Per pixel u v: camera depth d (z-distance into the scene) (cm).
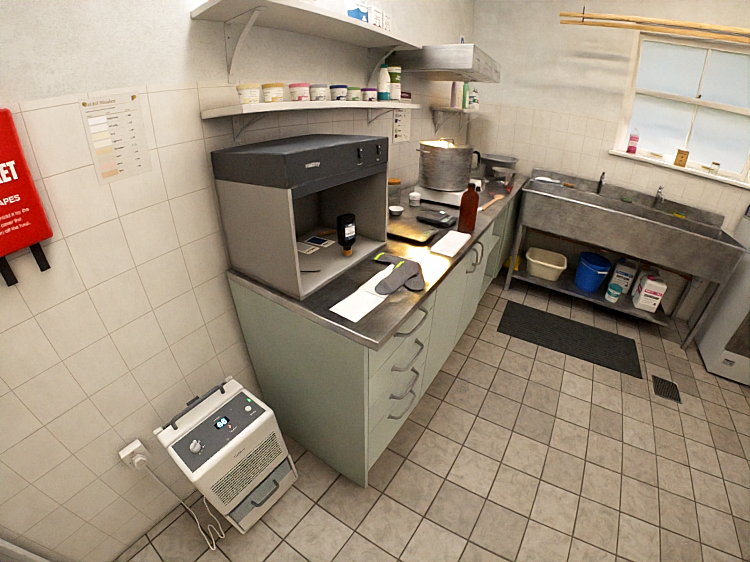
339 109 123.9
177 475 103.7
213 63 73.9
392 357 93.9
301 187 73.0
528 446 133.0
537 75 206.9
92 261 64.5
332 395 95.4
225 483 82.1
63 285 59.3
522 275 244.7
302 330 88.1
